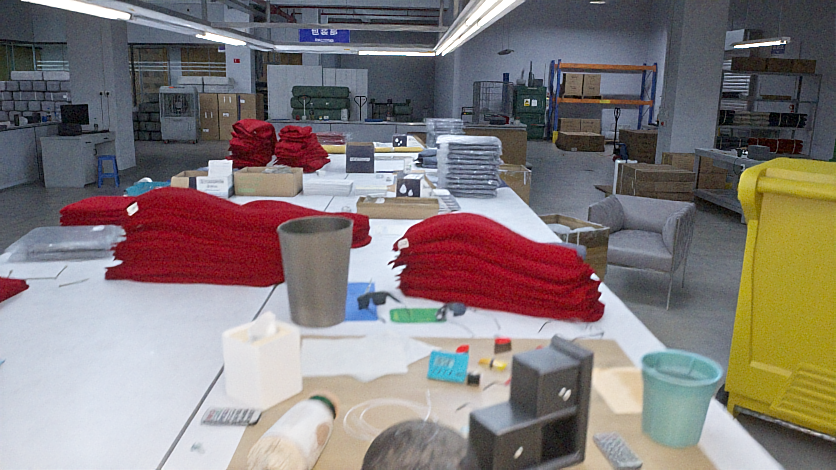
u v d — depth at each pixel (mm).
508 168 7291
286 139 5013
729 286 5344
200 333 1819
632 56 19011
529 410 1186
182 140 16872
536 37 18849
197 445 1254
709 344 4107
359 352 1710
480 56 18952
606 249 4185
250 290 2204
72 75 10169
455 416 1398
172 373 1566
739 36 12965
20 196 8598
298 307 1858
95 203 3029
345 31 8509
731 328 4392
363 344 1765
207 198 2318
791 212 2721
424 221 2237
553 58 18995
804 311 2751
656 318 4562
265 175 3948
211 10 19012
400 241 2151
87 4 2864
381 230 3137
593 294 1956
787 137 11812
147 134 16549
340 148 6355
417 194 3589
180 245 2242
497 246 2018
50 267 2404
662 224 5130
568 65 18057
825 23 10692
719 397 3050
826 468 2742
